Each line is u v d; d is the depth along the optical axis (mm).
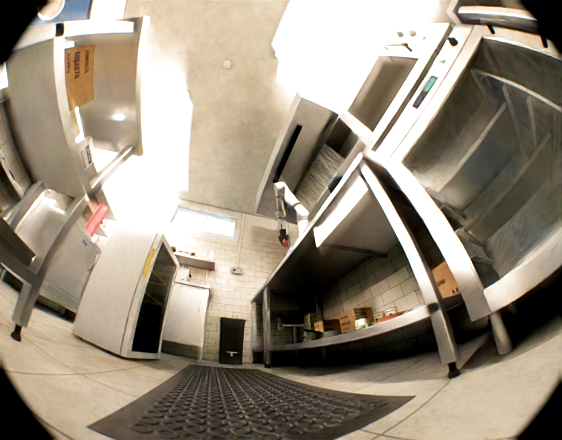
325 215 987
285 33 1304
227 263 2649
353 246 1062
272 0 1009
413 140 513
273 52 1499
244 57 1518
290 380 688
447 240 359
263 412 267
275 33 1324
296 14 1121
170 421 143
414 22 913
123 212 2376
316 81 1779
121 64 335
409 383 295
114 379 231
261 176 2845
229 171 2730
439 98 390
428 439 63
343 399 314
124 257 870
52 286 620
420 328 798
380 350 1008
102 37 219
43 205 740
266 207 2755
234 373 855
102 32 153
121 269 814
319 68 1653
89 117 436
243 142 2378
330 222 922
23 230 500
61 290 724
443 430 64
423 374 318
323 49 1470
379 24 1140
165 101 1761
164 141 2196
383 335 1042
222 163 2609
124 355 517
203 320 1643
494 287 206
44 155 222
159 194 2939
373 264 1372
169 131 2095
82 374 150
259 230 3320
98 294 655
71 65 147
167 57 1335
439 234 387
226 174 2768
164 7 829
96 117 450
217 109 1976
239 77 1699
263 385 570
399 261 1128
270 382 638
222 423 188
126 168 2402
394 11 959
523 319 196
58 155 246
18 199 406
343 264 1531
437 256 847
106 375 228
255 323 2133
